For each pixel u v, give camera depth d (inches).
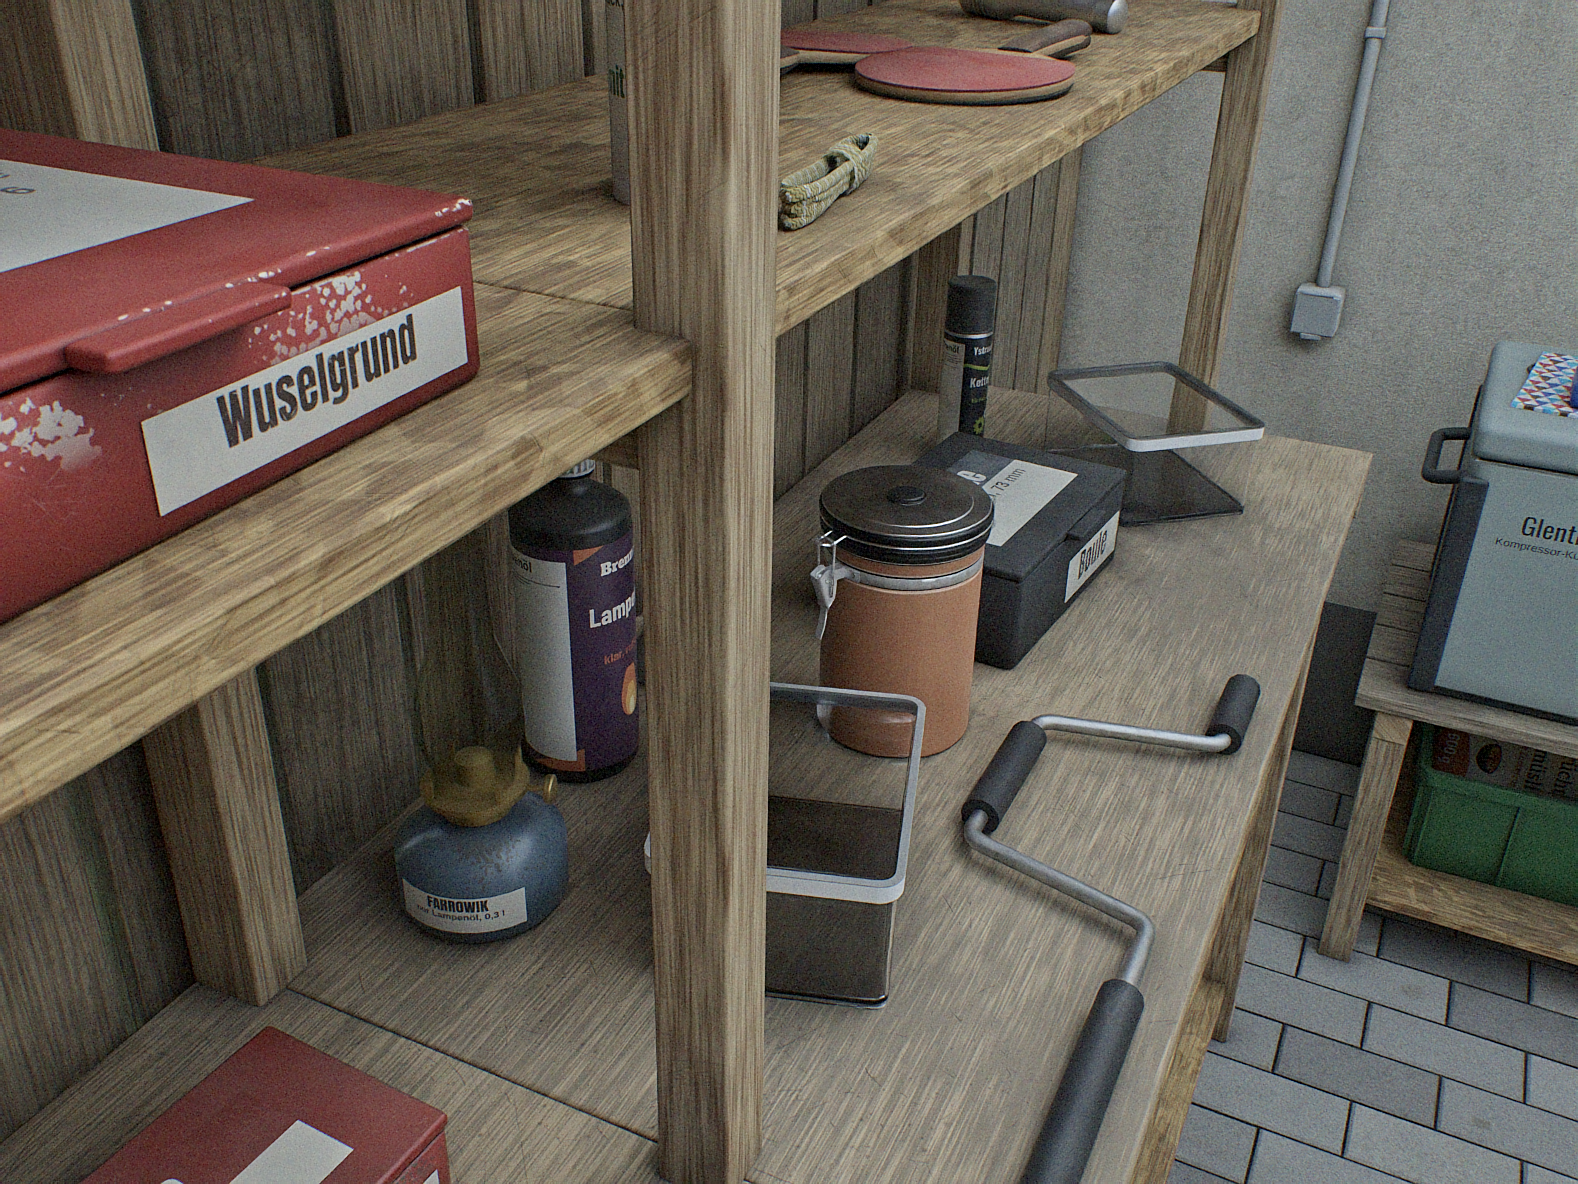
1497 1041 79.05
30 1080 31.34
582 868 37.70
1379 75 83.08
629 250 24.54
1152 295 93.85
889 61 40.27
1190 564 53.91
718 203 19.47
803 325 58.89
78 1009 32.07
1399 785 91.38
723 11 18.31
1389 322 88.34
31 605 13.23
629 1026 32.88
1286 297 90.31
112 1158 26.71
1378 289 87.83
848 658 41.30
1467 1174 71.18
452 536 16.47
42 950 30.80
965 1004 33.72
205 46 29.31
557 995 33.68
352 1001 33.40
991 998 33.92
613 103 26.77
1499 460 69.96
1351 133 84.11
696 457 21.39
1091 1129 29.61
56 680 12.28
